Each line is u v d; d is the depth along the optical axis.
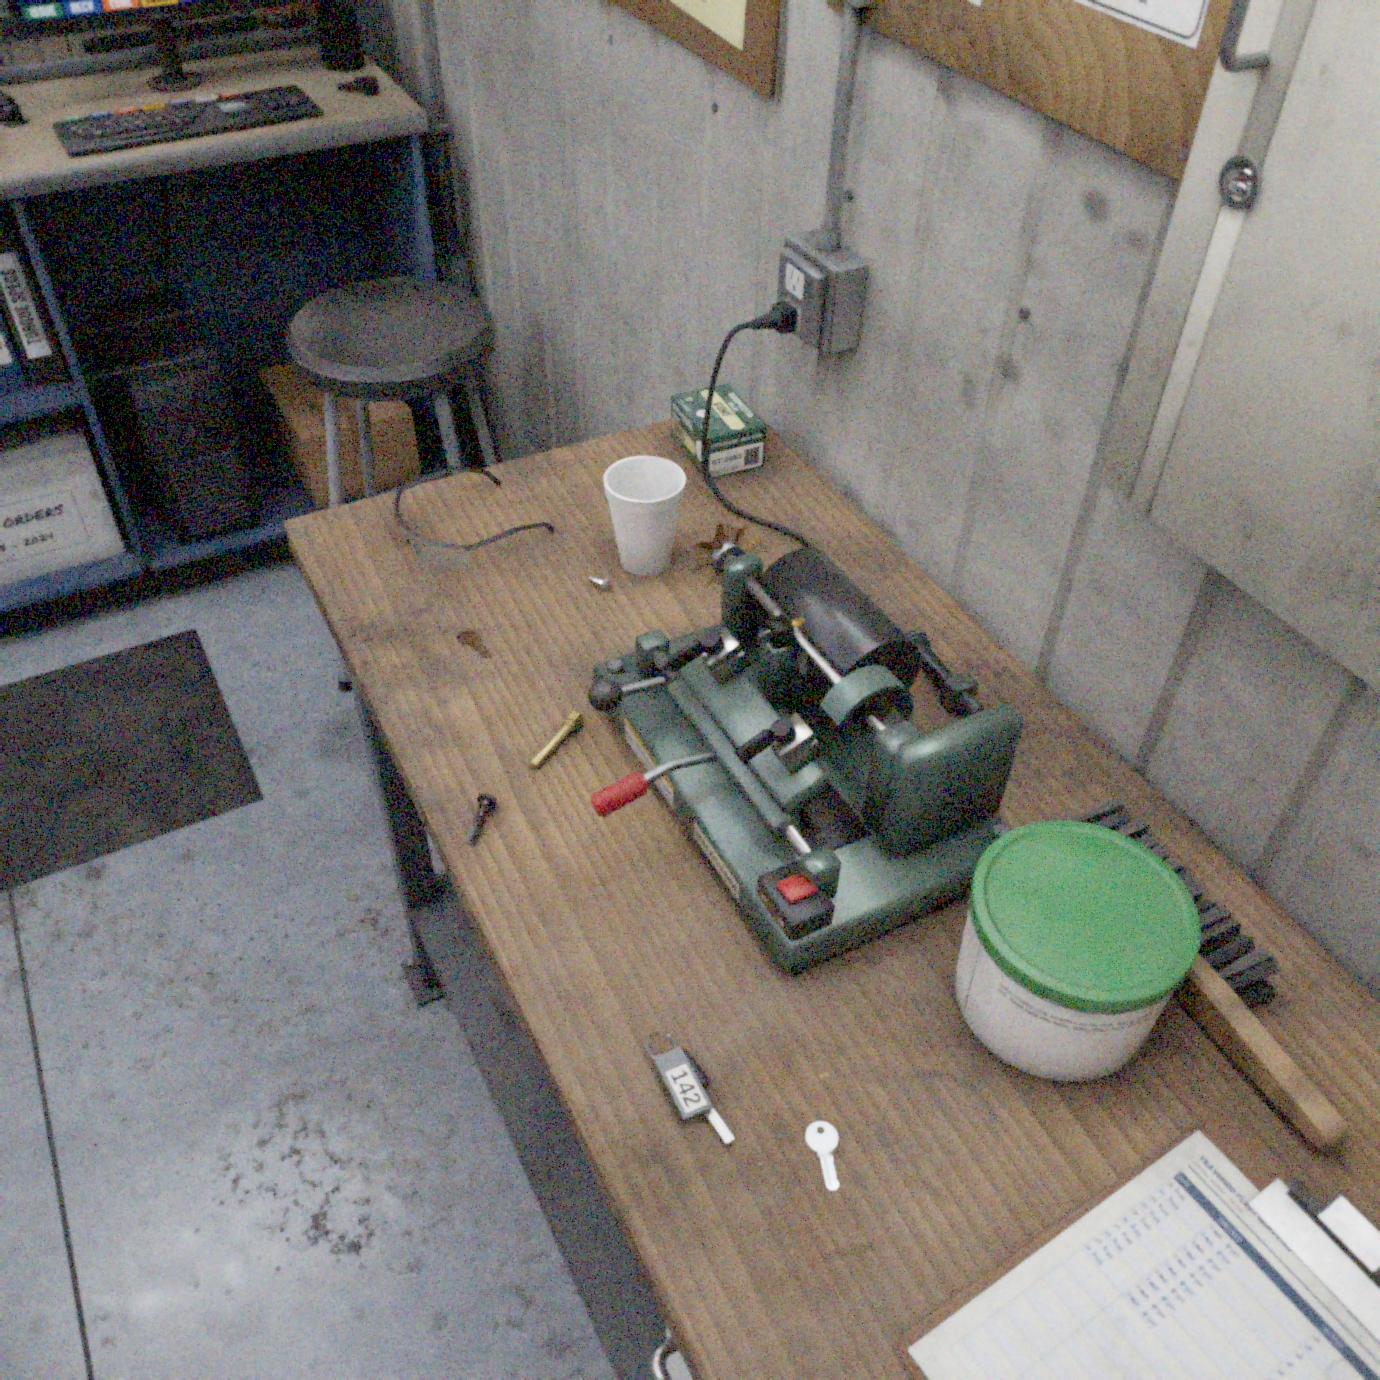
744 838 1.070
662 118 1.690
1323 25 0.724
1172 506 0.945
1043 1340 0.815
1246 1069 0.951
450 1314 1.679
